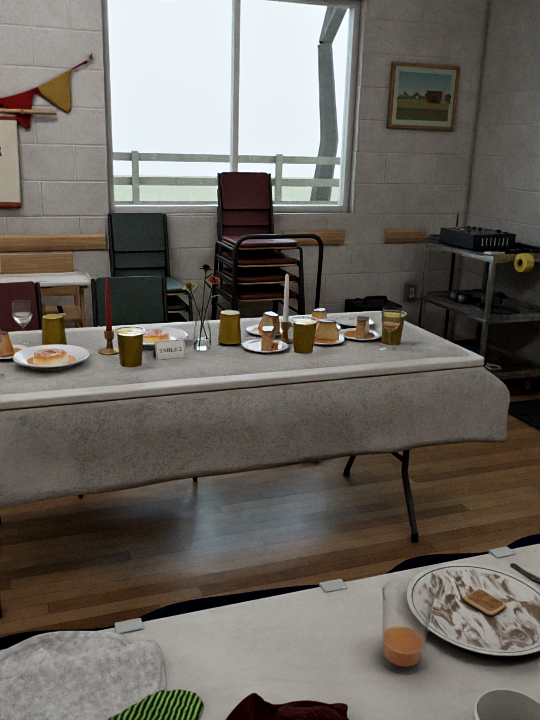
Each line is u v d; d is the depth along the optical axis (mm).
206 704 923
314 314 2753
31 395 1998
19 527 2731
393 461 3398
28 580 2408
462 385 2459
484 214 4866
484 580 1187
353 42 4483
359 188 4715
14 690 874
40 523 2764
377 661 1010
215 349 2486
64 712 852
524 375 4290
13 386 2040
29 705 859
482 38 4710
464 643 1027
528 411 4064
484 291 4834
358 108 4563
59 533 2698
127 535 2698
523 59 4397
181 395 2130
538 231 4385
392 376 2369
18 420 1979
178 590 2379
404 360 2428
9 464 1974
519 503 3031
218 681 963
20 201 3991
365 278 4923
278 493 3055
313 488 3109
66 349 2348
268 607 1119
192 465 2187
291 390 2251
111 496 2987
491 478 3253
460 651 1034
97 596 2335
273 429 2245
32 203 4053
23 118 3895
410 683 970
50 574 2445
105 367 2256
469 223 5030
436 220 4984
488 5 4658
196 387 2134
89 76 3966
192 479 3158
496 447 3592
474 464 3392
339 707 907
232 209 4343
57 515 2825
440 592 1158
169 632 1056
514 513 2947
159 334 2490
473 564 1215
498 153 4683
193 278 4503
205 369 2242
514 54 4469
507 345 4741
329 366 2333
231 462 2231
